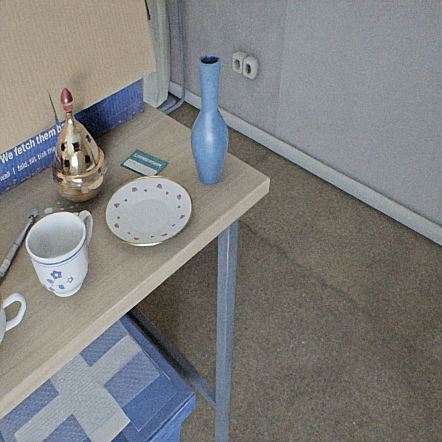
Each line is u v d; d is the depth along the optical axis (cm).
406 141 169.9
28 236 57.7
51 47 68.4
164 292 168.3
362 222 185.8
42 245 60.8
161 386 104.8
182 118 248.8
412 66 157.6
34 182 78.0
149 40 79.5
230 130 237.6
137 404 102.2
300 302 161.1
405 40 156.0
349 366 143.4
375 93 171.9
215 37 224.2
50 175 79.0
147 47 79.5
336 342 149.4
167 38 230.5
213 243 183.5
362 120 180.5
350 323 153.9
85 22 71.1
